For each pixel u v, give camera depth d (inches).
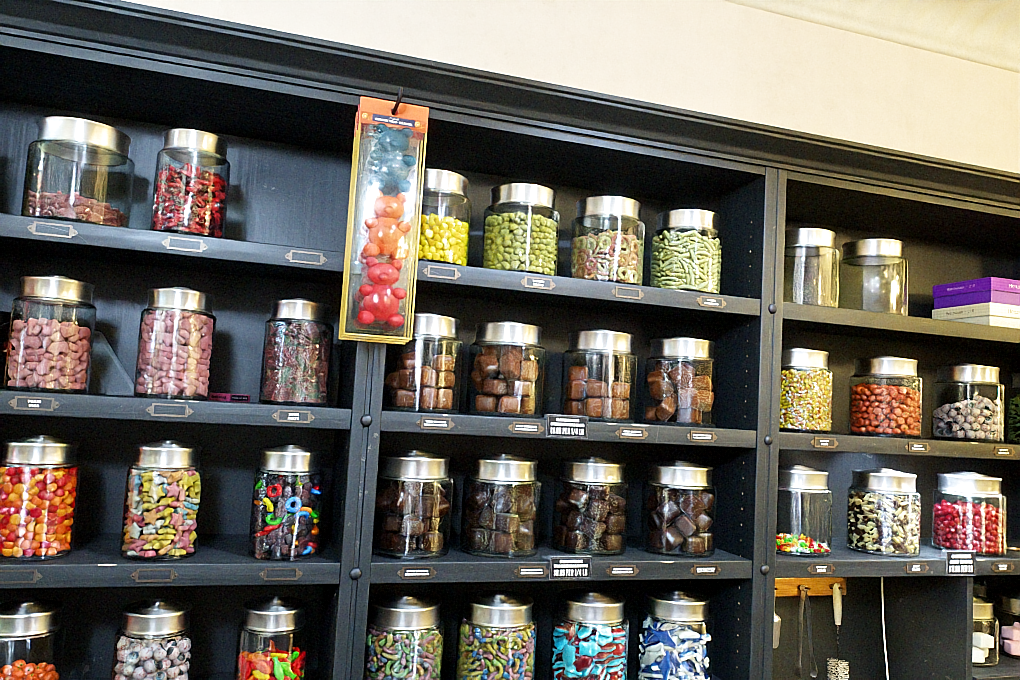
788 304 71.57
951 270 93.61
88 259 64.74
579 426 64.40
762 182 71.84
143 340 56.73
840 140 71.11
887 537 75.38
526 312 76.66
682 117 66.48
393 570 59.17
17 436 62.70
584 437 64.48
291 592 68.41
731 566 68.14
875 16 91.37
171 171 57.11
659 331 81.04
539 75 78.93
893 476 75.84
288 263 58.13
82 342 55.62
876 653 87.01
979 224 84.22
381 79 59.99
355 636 57.88
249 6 70.56
